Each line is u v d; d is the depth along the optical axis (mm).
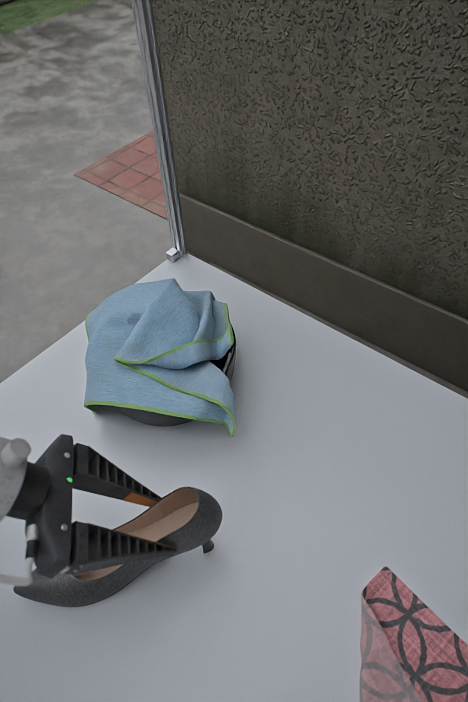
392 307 1575
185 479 671
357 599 568
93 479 498
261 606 567
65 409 751
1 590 588
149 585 586
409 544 606
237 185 1694
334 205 1486
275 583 582
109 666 534
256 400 750
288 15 1212
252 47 1329
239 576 589
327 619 556
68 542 423
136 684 523
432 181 1245
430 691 509
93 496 660
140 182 2473
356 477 664
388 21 1080
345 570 589
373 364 786
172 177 853
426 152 1208
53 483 452
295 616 559
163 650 542
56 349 830
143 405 649
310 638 545
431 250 1371
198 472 677
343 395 750
